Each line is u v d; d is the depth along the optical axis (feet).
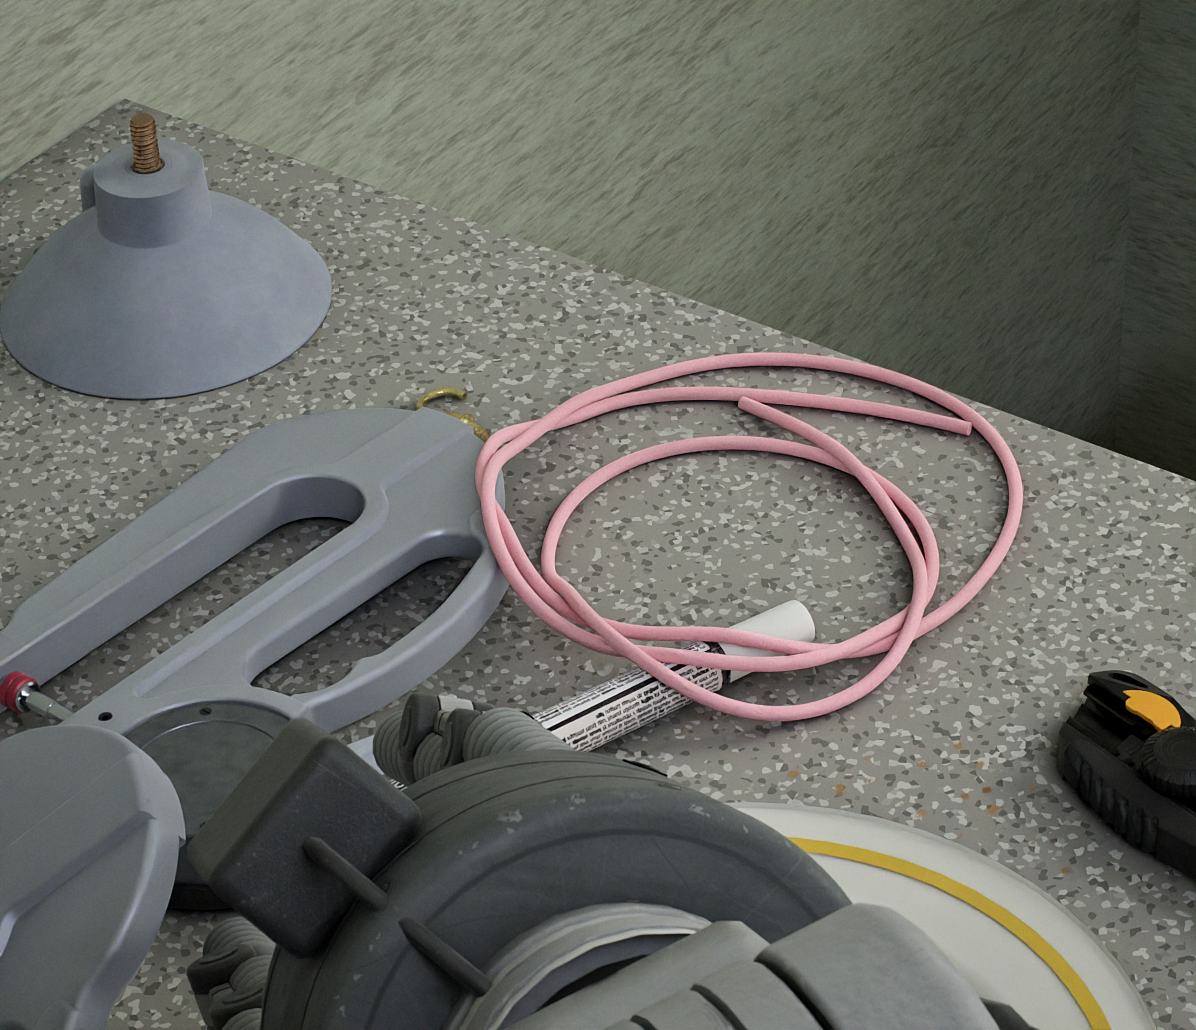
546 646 3.121
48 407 3.451
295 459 3.290
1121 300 6.676
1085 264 6.468
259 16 4.109
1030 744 2.988
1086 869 2.860
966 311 6.084
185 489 3.257
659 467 3.331
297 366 3.491
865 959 1.497
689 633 3.038
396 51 4.371
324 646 3.133
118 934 2.288
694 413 3.399
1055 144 6.174
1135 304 6.673
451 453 3.284
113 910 2.303
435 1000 1.773
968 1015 1.466
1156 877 2.848
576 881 1.789
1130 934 2.796
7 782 2.457
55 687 3.100
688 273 5.197
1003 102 5.933
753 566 3.202
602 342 3.504
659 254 5.105
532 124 4.696
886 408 3.372
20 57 3.771
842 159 5.497
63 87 3.850
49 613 3.097
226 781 2.863
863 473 3.273
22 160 3.832
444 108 4.505
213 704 2.952
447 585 3.197
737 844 1.810
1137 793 2.871
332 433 3.325
